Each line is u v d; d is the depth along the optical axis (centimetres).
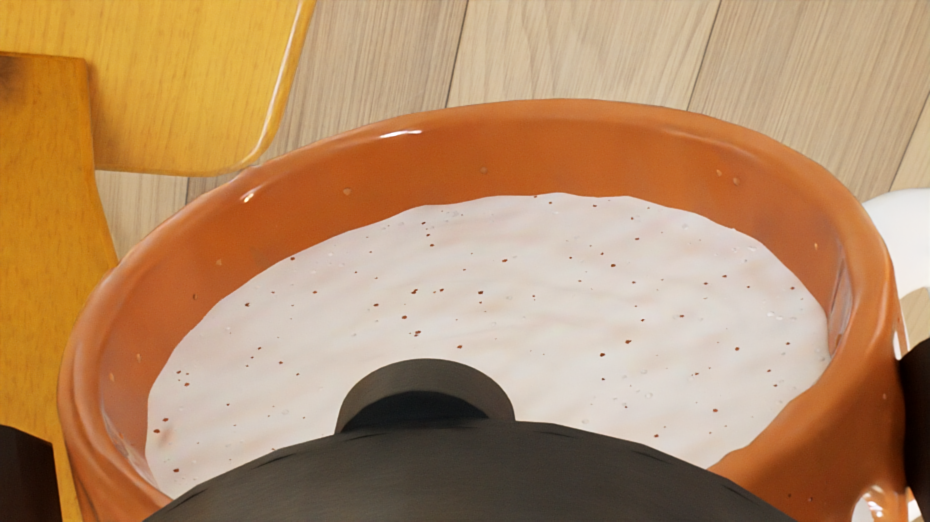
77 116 80.8
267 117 85.5
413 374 12.0
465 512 10.0
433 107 148.3
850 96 151.3
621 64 147.2
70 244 77.7
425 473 10.7
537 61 146.3
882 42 148.1
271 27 82.3
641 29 145.2
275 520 10.4
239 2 81.3
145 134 85.5
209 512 11.0
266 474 11.3
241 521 10.6
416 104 148.0
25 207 78.2
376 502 10.3
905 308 167.4
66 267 77.2
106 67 82.9
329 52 144.0
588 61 146.7
